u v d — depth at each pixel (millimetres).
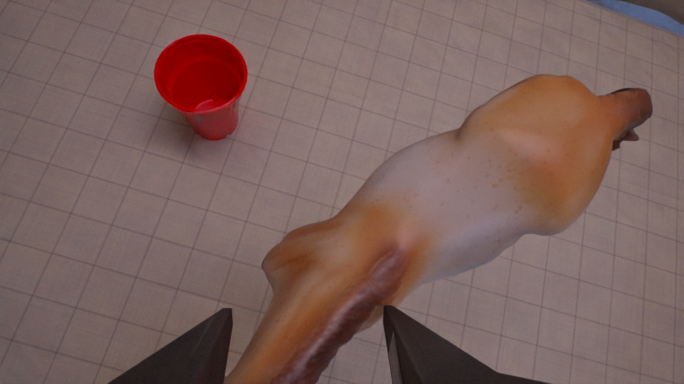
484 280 412
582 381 399
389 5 486
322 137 428
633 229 453
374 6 482
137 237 376
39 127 389
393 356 114
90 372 341
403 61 467
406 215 139
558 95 142
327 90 444
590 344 411
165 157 399
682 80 522
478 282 411
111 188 384
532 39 503
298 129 427
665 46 533
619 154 477
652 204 465
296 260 146
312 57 452
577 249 436
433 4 495
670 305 435
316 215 405
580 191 138
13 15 415
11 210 366
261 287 380
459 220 138
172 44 342
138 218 380
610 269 436
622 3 1790
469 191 137
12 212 366
